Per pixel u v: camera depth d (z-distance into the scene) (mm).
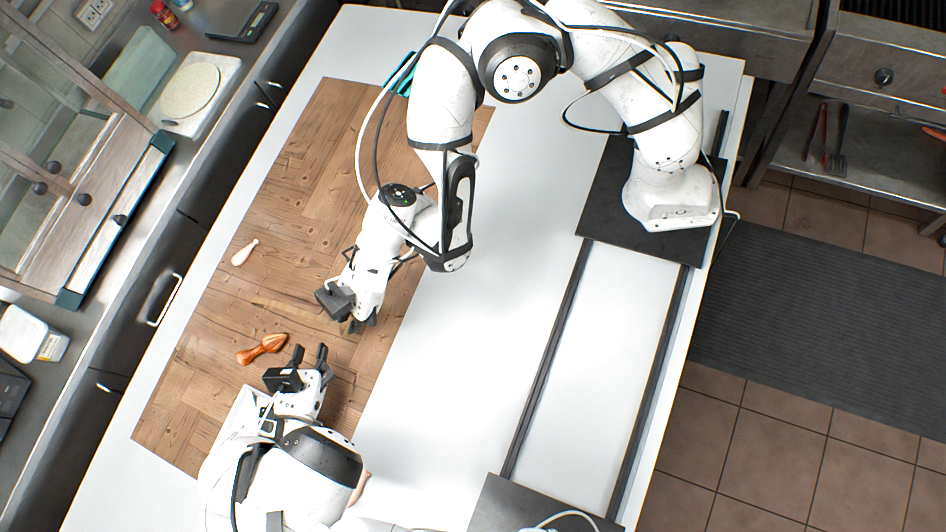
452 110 799
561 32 714
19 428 1246
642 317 1132
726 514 1607
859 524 1507
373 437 1160
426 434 1138
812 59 1310
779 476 1612
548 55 709
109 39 1611
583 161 1302
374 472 1131
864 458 1572
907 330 1672
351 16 1683
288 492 543
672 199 1092
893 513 1495
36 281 1203
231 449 613
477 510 1035
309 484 551
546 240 1246
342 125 1511
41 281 1215
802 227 1886
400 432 1152
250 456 599
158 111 1545
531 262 1233
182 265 1526
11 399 1230
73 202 1239
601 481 1030
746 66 1416
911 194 1646
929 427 1551
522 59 693
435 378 1180
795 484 1593
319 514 549
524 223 1274
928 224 1714
